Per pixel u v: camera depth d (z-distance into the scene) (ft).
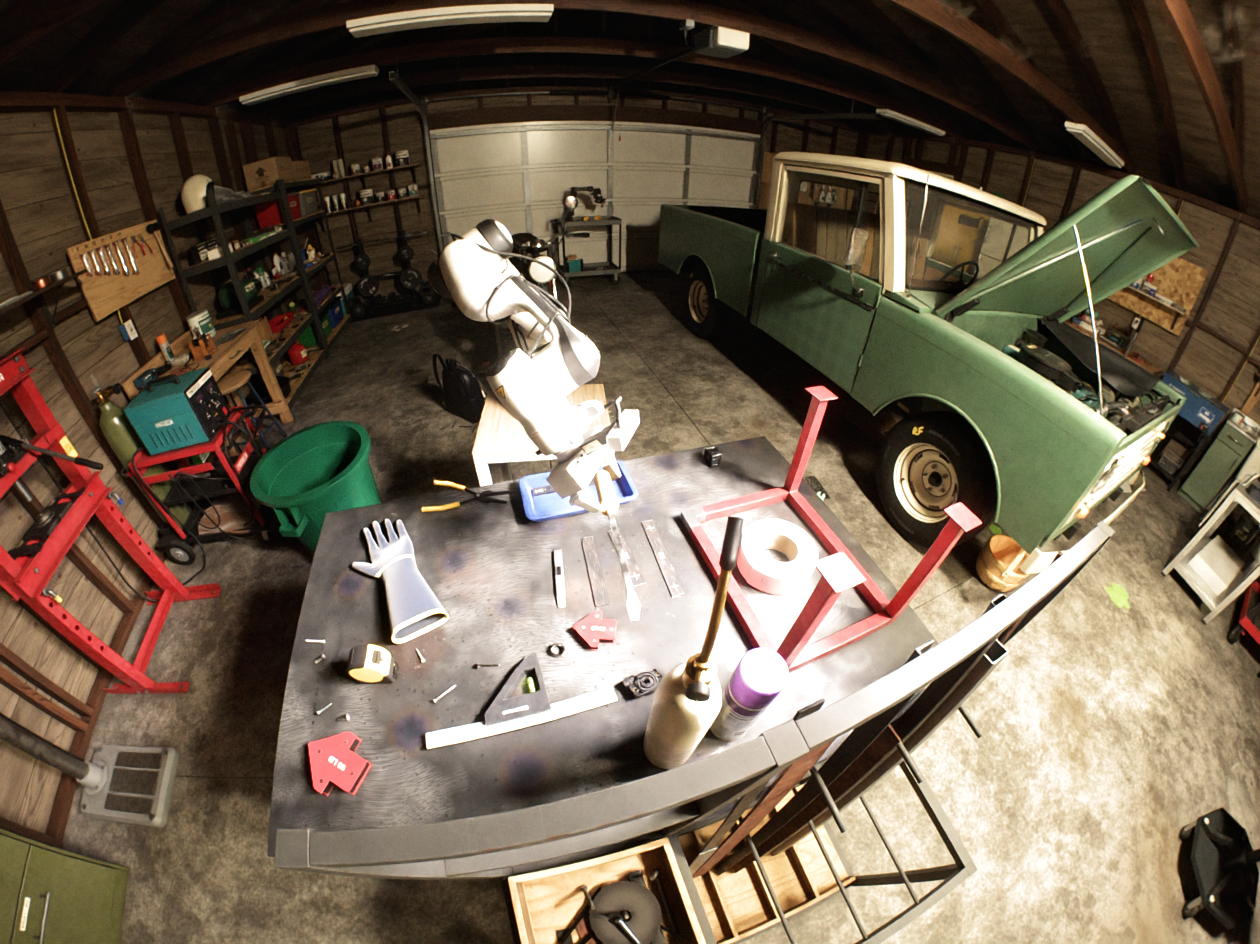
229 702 4.120
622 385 10.711
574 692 2.071
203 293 8.004
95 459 4.600
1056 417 3.623
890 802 3.458
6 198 2.295
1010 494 4.383
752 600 2.512
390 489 7.620
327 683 1.989
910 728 1.442
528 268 7.337
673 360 11.904
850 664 2.122
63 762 2.215
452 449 8.611
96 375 4.680
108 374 4.981
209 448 4.940
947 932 2.202
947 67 9.200
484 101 13.764
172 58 3.988
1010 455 4.328
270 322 10.872
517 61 13.056
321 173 12.799
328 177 13.110
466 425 9.310
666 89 15.085
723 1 11.259
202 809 2.972
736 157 17.413
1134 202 2.693
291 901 2.505
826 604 1.612
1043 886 2.197
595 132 15.436
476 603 2.494
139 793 2.716
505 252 2.870
